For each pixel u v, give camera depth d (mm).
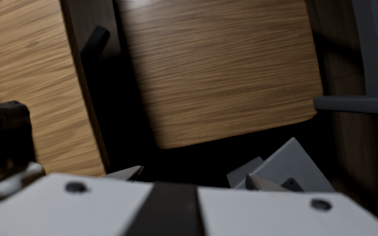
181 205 67
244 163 766
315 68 603
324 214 74
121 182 89
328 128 1076
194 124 611
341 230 64
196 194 79
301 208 78
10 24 302
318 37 1045
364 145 1084
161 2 588
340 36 1046
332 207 79
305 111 611
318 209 76
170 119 609
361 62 1055
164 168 1081
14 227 52
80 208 66
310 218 71
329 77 1059
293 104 609
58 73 308
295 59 601
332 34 1045
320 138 1079
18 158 315
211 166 1069
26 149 314
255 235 61
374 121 1076
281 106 610
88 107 319
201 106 608
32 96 309
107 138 1069
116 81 1051
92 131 316
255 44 598
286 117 612
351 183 1097
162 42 595
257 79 604
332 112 1071
